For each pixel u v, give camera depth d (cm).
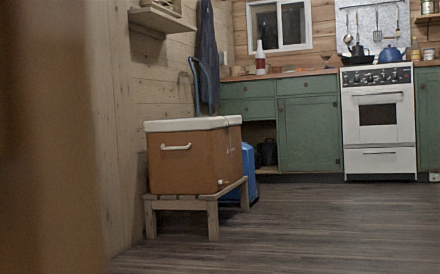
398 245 189.6
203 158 213.0
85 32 21.9
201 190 214.5
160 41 270.9
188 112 309.1
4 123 18.3
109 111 195.3
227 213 267.8
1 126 18.2
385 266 166.1
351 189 321.3
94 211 22.0
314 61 403.3
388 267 164.9
